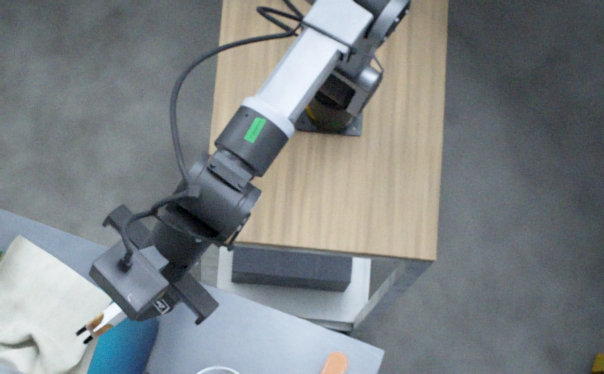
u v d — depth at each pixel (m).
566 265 2.415
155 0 2.473
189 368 1.489
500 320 2.403
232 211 1.145
